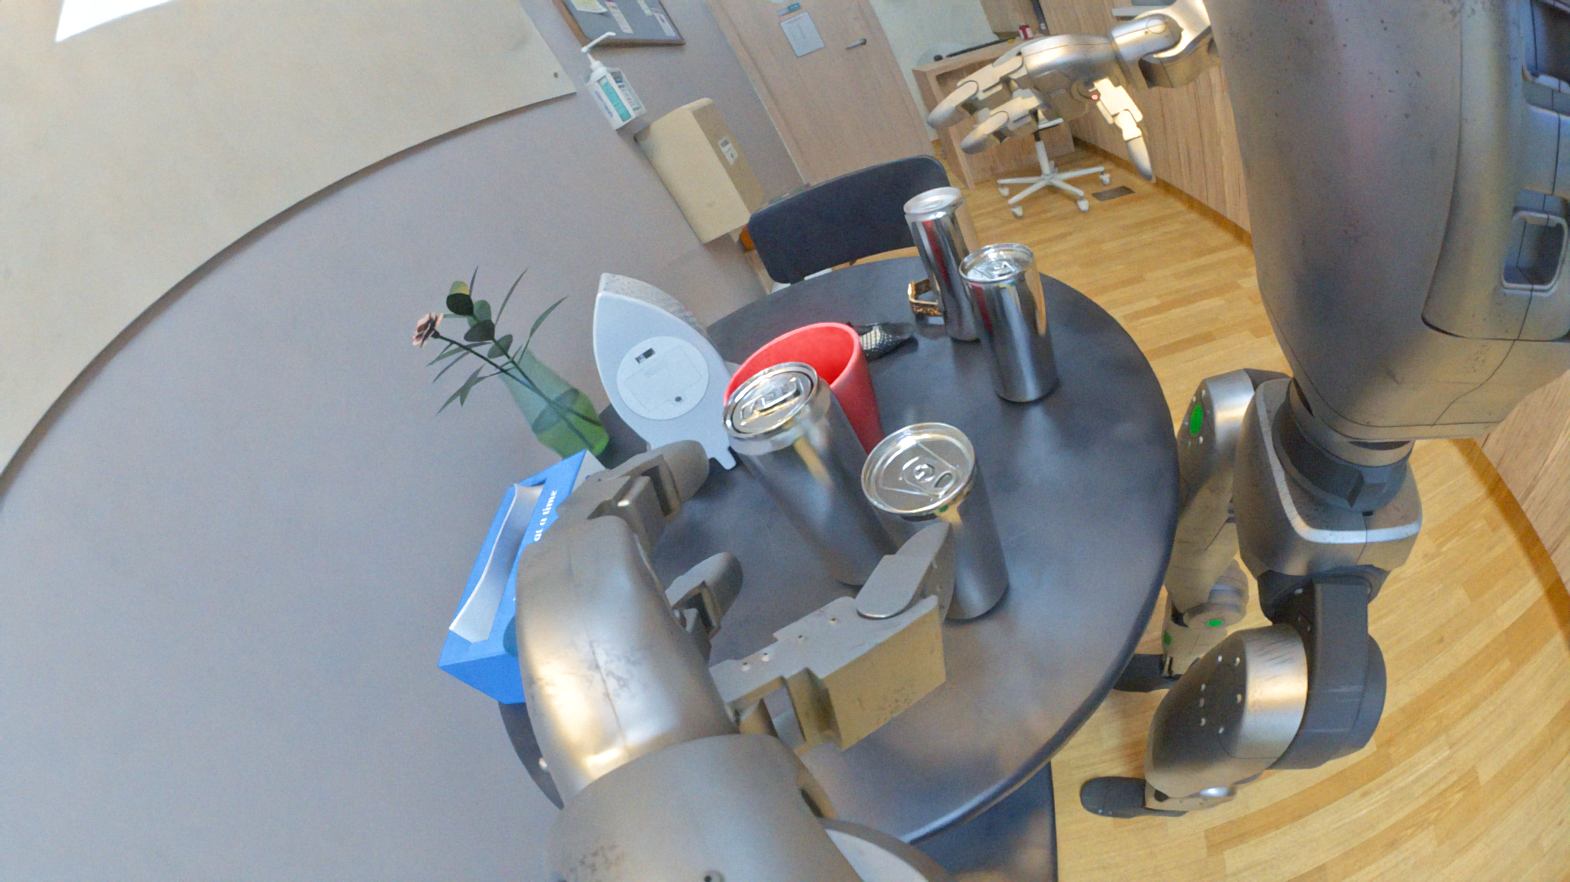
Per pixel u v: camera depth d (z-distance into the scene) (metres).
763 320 0.671
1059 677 0.224
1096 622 0.233
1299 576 0.193
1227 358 1.094
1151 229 1.635
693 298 1.313
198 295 0.249
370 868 0.257
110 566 0.138
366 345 0.453
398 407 0.484
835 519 0.269
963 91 0.342
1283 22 0.066
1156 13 0.225
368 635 0.375
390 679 0.380
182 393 0.233
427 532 0.483
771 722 0.105
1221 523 0.358
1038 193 2.244
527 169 0.789
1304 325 0.135
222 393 0.276
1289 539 0.186
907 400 0.428
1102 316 0.388
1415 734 0.335
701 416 0.432
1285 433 0.201
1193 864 0.469
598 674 0.084
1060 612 0.248
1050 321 0.415
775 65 3.057
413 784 0.349
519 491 0.428
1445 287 0.056
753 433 0.233
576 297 0.859
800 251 1.042
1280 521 0.194
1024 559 0.281
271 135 0.310
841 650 0.107
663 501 0.194
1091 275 1.608
